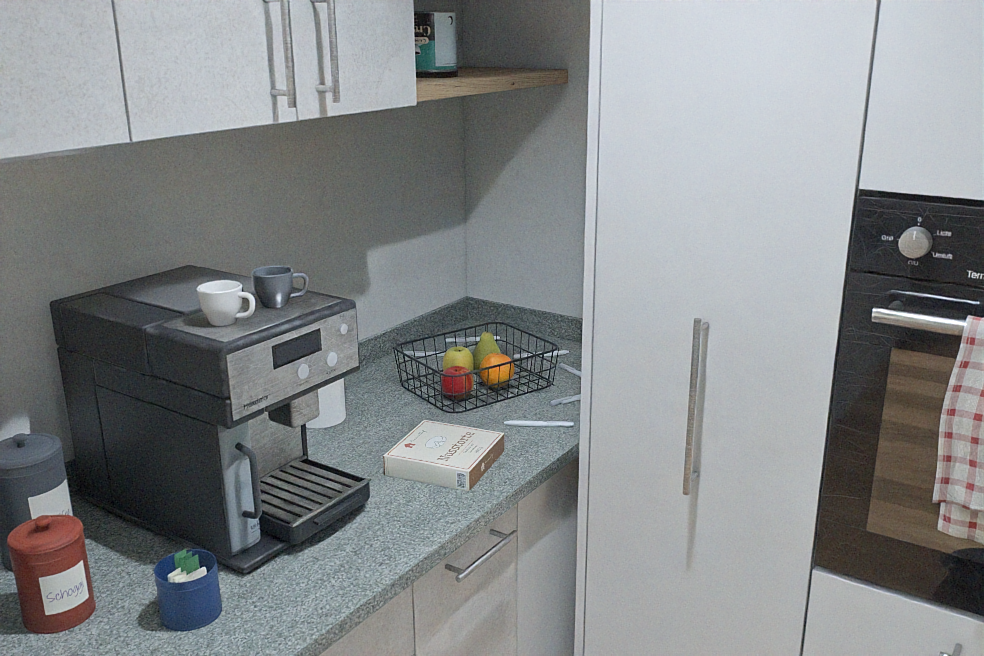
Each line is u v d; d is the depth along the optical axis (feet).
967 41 3.779
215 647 3.939
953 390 3.957
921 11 3.843
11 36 3.380
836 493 4.623
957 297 4.063
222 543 4.436
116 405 4.633
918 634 4.582
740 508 4.949
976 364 3.894
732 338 4.711
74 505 5.091
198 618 4.044
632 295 4.967
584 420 5.366
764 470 4.810
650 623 5.497
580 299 7.499
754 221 4.482
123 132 3.823
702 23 4.364
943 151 3.938
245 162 5.850
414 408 6.313
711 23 4.340
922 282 4.127
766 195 4.415
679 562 5.263
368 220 6.911
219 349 4.055
